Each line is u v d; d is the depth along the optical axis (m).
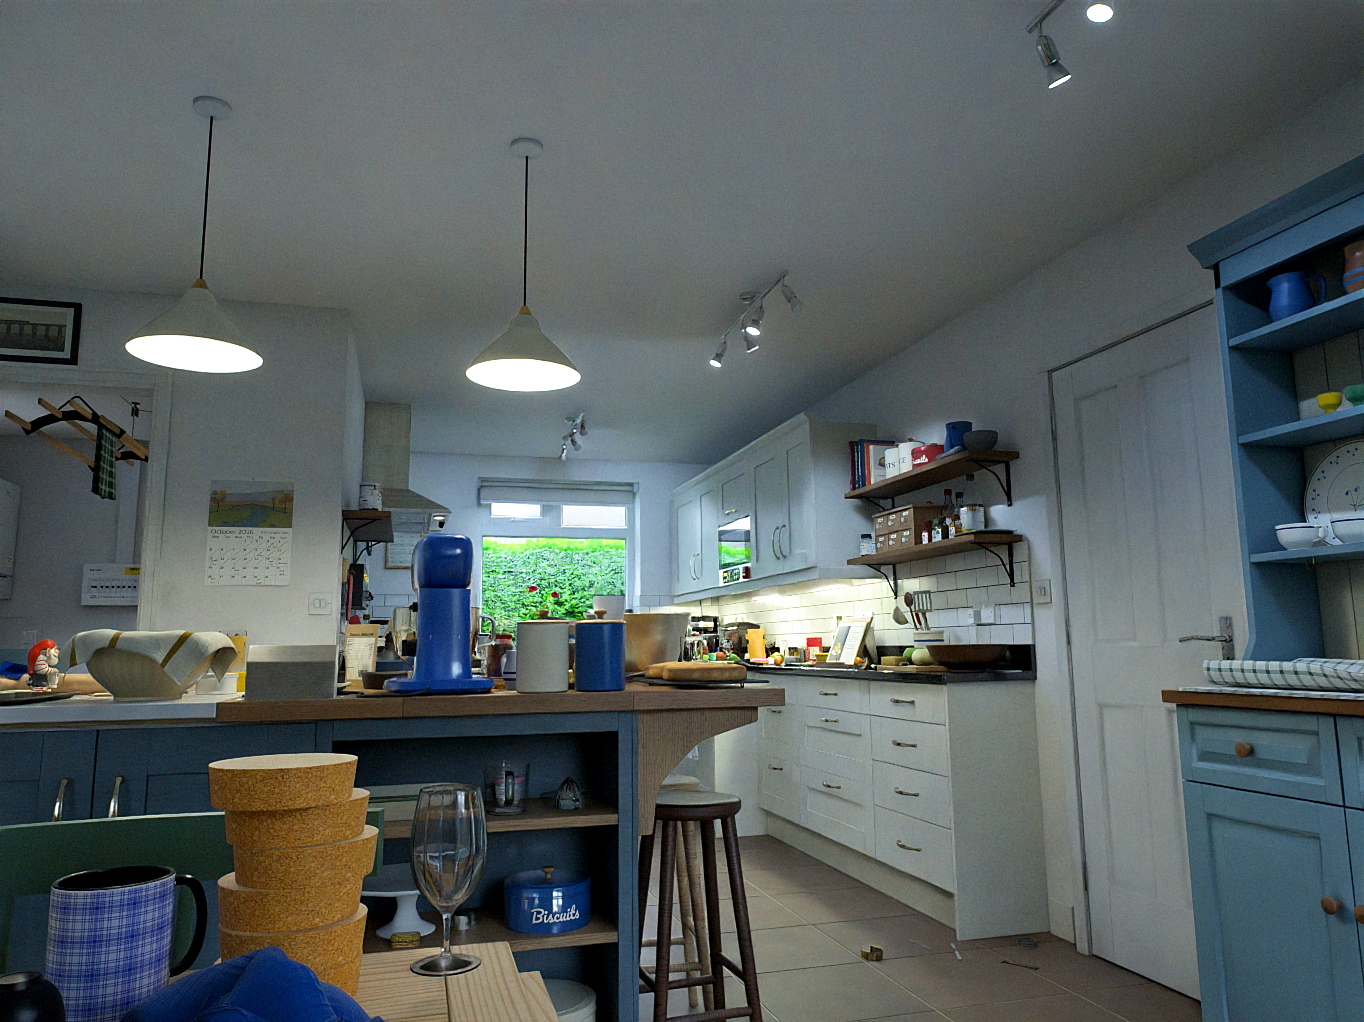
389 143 2.689
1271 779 2.065
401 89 2.431
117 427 4.480
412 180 2.902
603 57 2.309
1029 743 3.550
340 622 3.901
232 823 0.734
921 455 4.052
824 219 3.201
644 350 4.587
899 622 4.135
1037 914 3.458
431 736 2.016
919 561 4.410
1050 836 3.476
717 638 6.619
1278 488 2.477
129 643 1.887
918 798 3.659
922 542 4.113
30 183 2.892
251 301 3.885
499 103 2.498
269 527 3.774
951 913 3.510
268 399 3.848
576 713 2.104
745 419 6.005
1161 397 2.968
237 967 0.649
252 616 3.716
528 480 7.148
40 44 2.234
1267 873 2.069
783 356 4.709
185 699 2.005
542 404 5.577
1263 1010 2.068
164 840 0.923
